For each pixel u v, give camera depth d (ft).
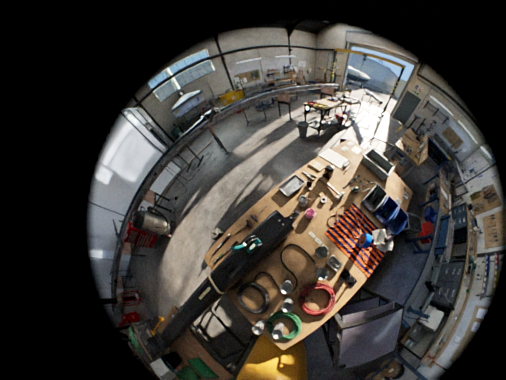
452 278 2.725
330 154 3.665
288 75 10.854
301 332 2.232
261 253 2.389
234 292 2.560
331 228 2.947
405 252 5.401
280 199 3.219
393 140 8.614
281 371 1.979
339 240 2.858
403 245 5.533
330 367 3.582
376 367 3.029
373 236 2.741
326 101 5.792
